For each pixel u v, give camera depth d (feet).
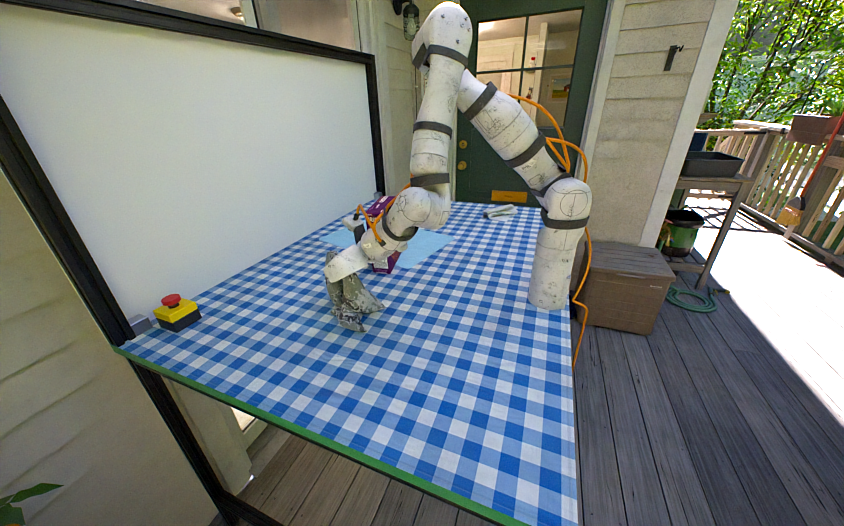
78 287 2.235
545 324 2.487
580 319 6.880
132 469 2.996
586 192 2.201
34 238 2.203
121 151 2.387
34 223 2.032
